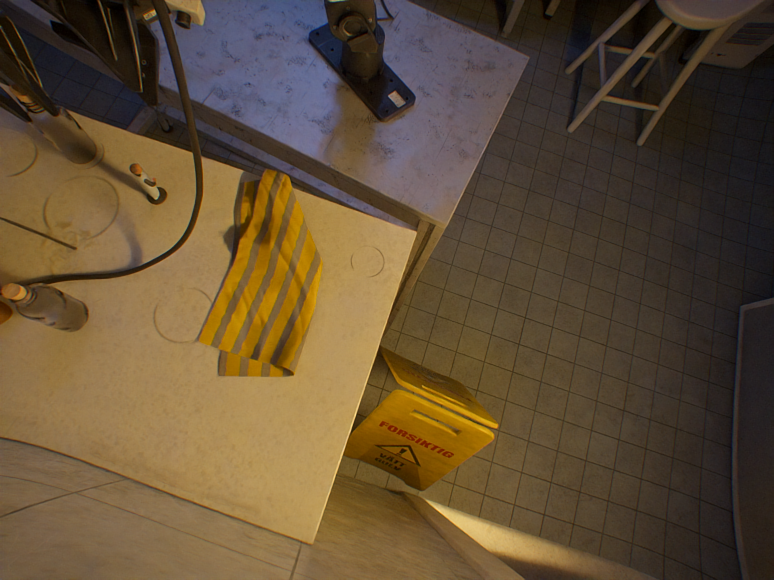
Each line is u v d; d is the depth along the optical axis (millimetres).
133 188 552
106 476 438
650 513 1376
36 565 252
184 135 1587
